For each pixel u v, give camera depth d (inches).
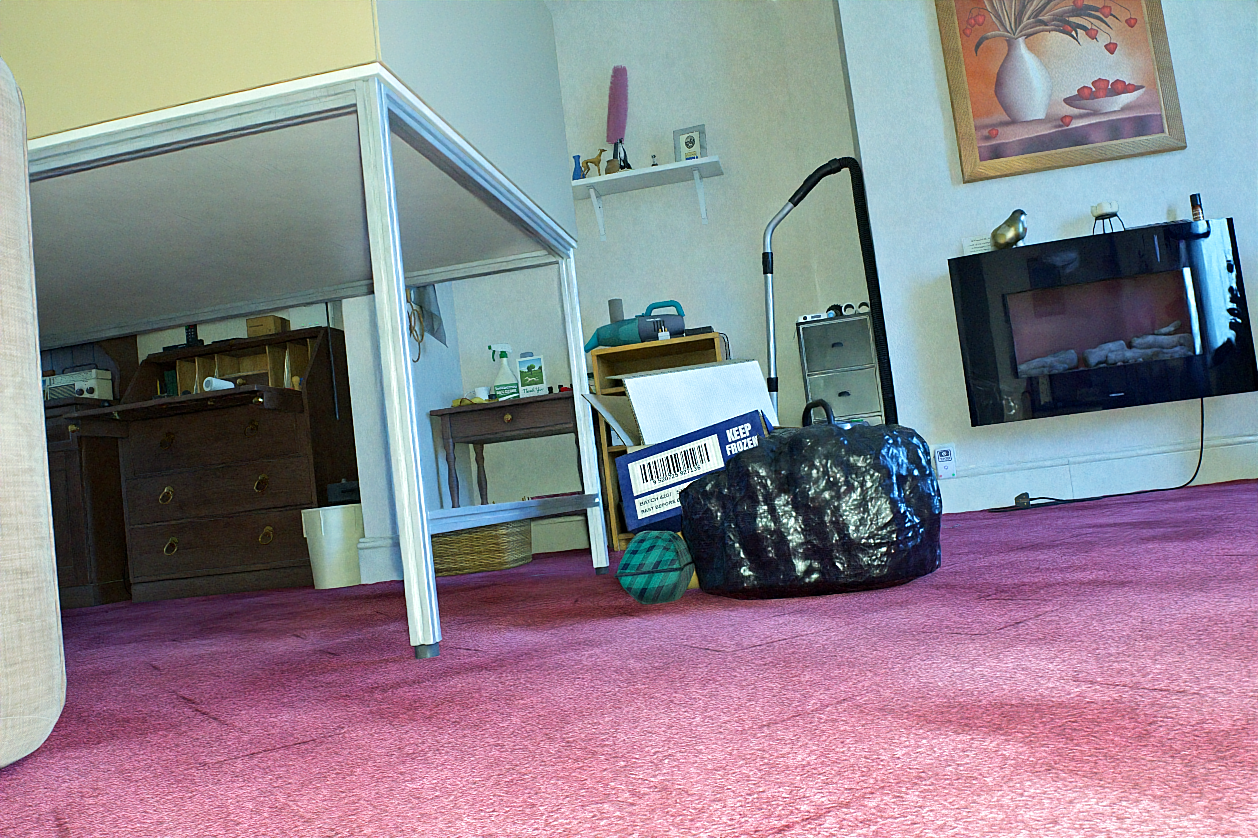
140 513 157.28
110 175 72.70
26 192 28.88
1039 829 21.66
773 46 160.48
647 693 41.80
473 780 31.36
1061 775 25.02
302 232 93.07
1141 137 135.21
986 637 44.93
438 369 158.02
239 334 176.27
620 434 84.56
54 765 40.20
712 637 54.85
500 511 76.21
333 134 70.56
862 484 65.34
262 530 153.04
